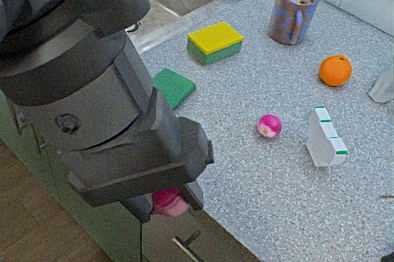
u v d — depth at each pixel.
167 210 0.367
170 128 0.304
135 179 0.315
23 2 0.202
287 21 0.782
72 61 0.227
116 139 0.281
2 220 1.482
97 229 1.201
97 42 0.234
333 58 0.730
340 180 0.614
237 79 0.740
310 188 0.599
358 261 0.531
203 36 0.756
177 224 0.741
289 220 0.560
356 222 0.569
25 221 1.488
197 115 0.672
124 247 1.094
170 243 0.817
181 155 0.310
